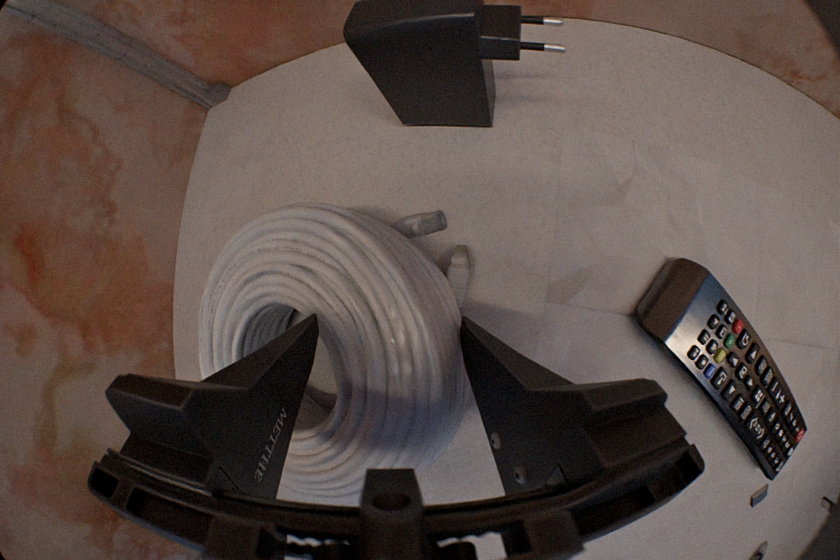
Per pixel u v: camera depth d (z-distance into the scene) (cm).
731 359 9.5
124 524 11.9
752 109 10.3
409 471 5.2
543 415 6.7
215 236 21.8
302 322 10.8
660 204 12.9
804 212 9.0
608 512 5.0
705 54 11.3
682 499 11.1
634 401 5.1
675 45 12.1
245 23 15.0
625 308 13.4
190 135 23.0
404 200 17.0
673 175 12.7
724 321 9.9
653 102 12.9
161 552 14.5
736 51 9.6
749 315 10.8
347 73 18.9
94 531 7.8
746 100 10.4
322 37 18.5
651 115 13.0
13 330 6.1
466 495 15.1
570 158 14.4
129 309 18.6
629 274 13.4
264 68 21.5
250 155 21.1
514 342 15.0
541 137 14.9
